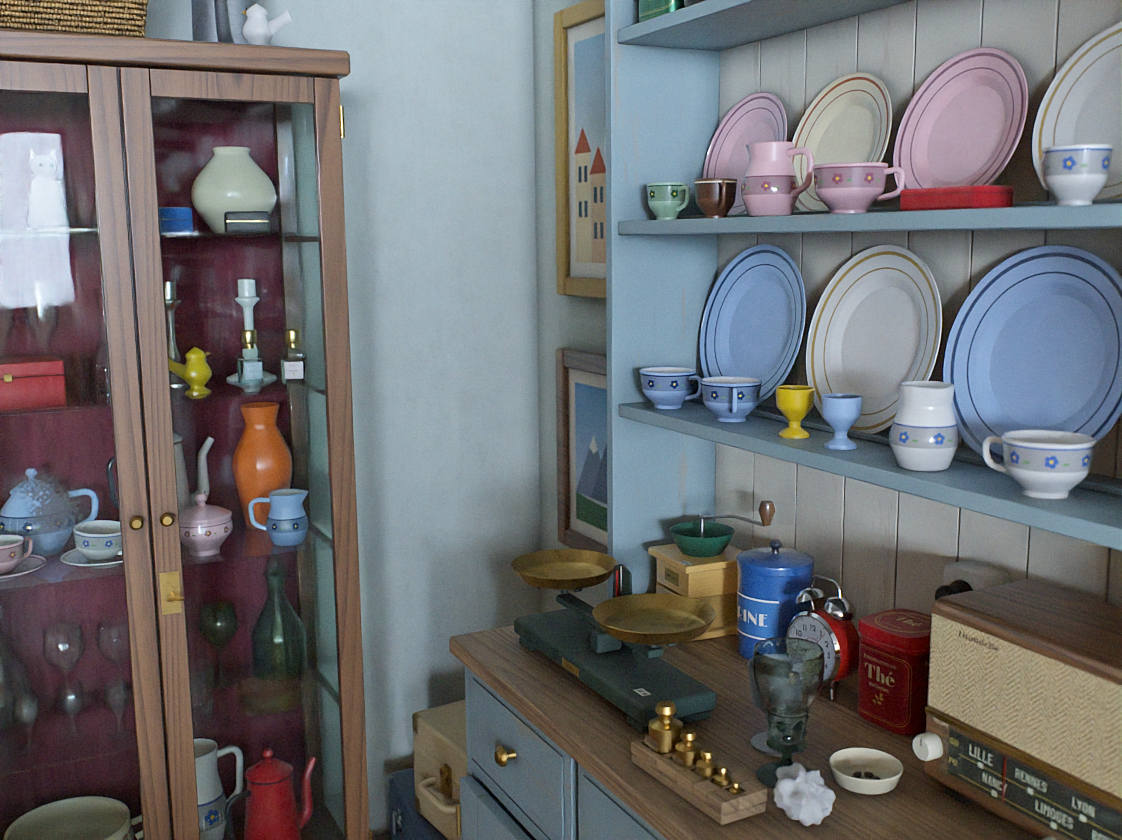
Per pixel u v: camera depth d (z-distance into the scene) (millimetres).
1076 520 1036
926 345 1390
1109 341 1179
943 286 1400
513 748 1579
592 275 2238
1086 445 1088
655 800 1221
